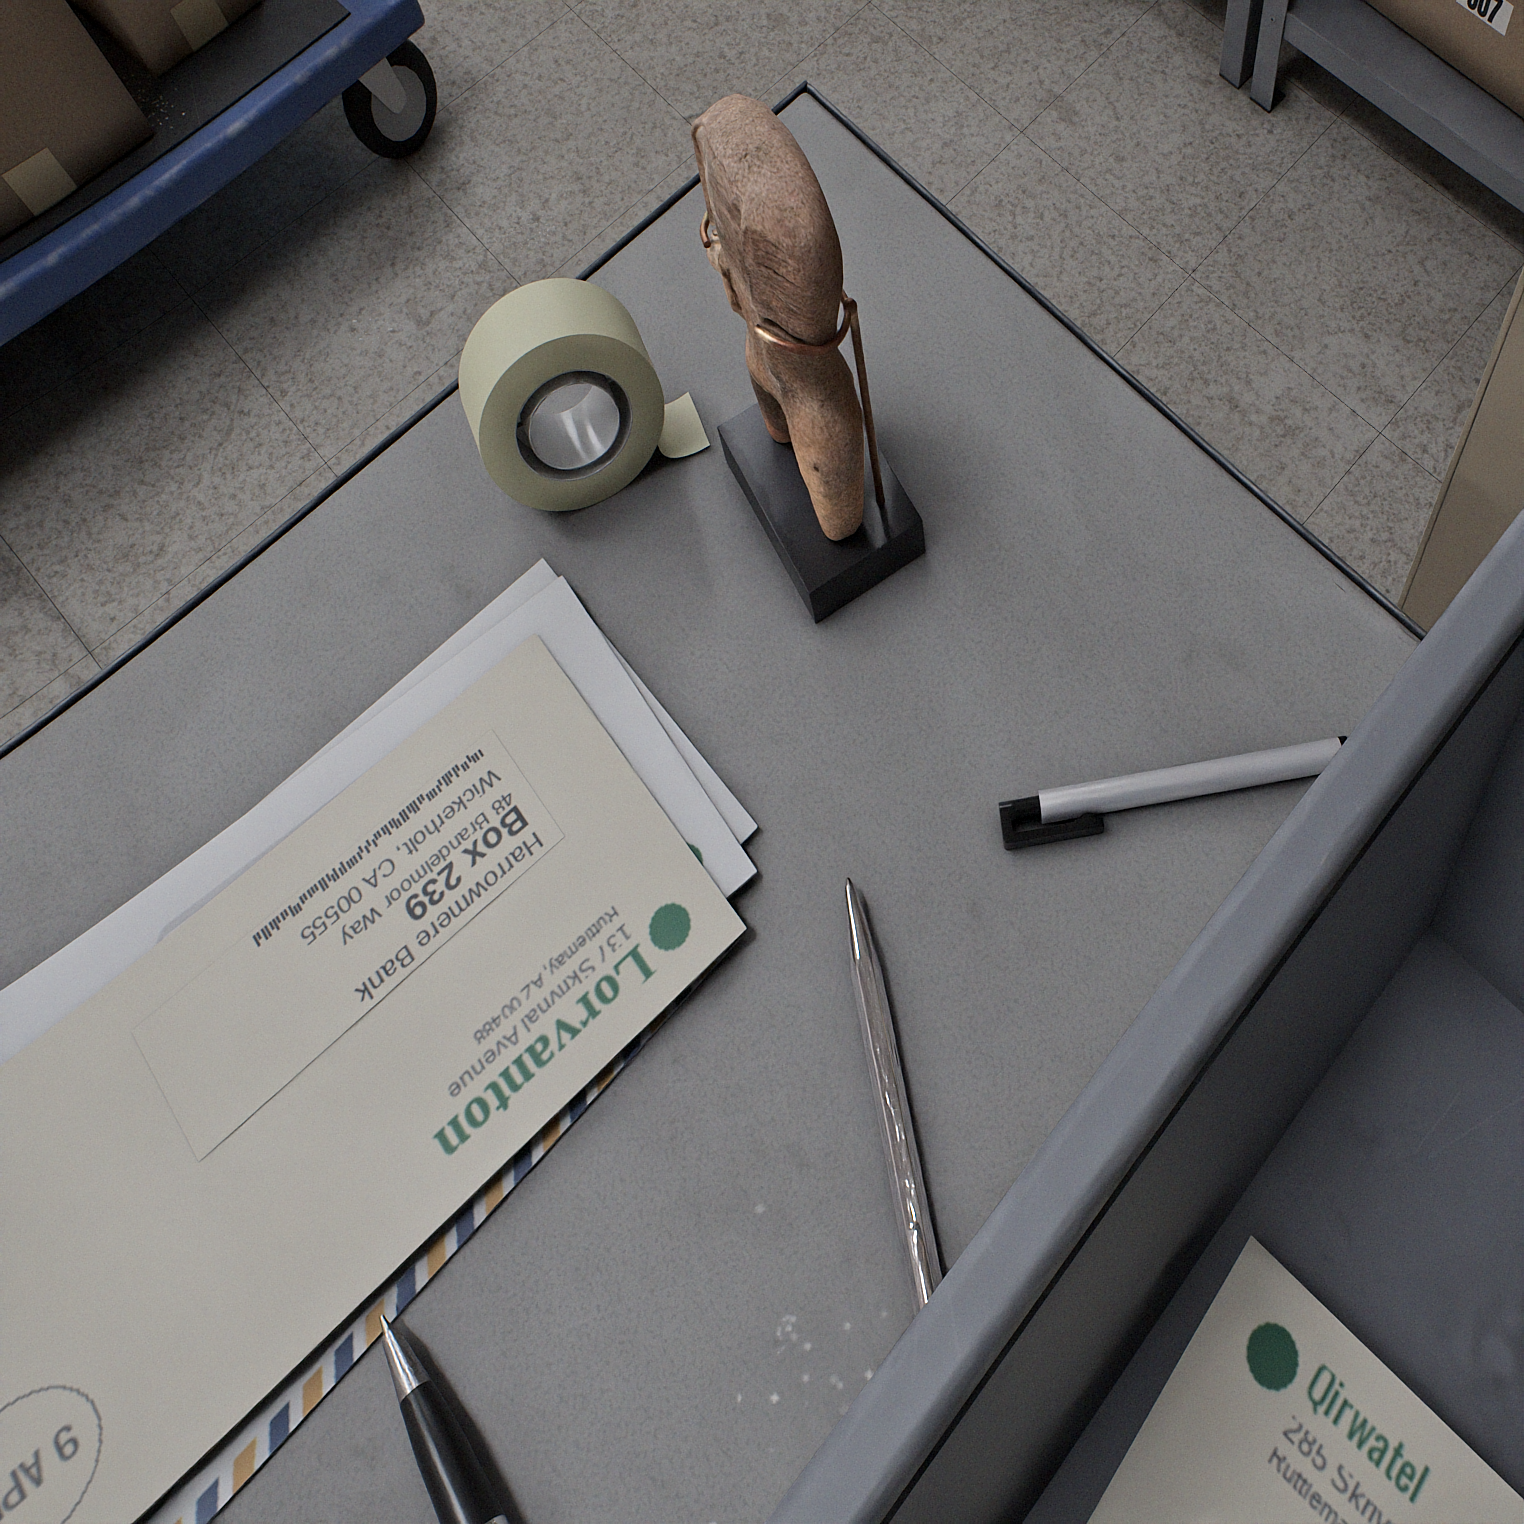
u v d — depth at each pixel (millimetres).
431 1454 293
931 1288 305
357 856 353
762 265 304
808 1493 178
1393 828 234
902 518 382
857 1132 329
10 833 365
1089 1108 197
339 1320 309
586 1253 320
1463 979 336
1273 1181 318
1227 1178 285
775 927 350
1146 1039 201
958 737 370
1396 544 1481
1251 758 357
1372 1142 321
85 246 1435
